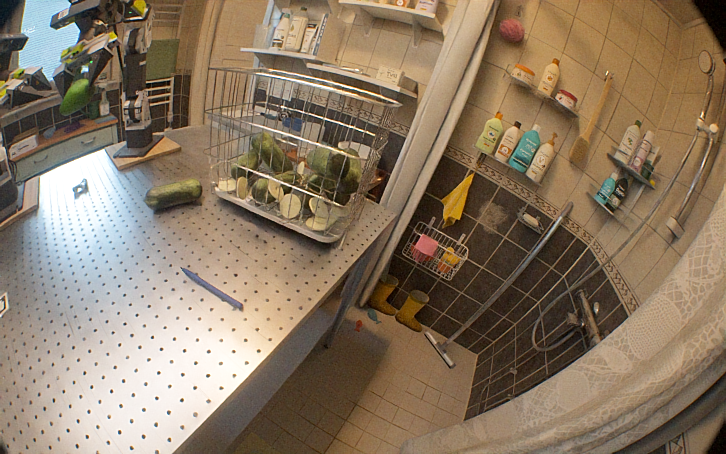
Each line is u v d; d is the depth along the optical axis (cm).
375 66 93.6
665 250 33.5
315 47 85.0
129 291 27.6
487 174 93.4
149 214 41.4
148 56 108.4
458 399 109.9
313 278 43.4
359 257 52.5
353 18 85.1
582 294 63.3
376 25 83.1
